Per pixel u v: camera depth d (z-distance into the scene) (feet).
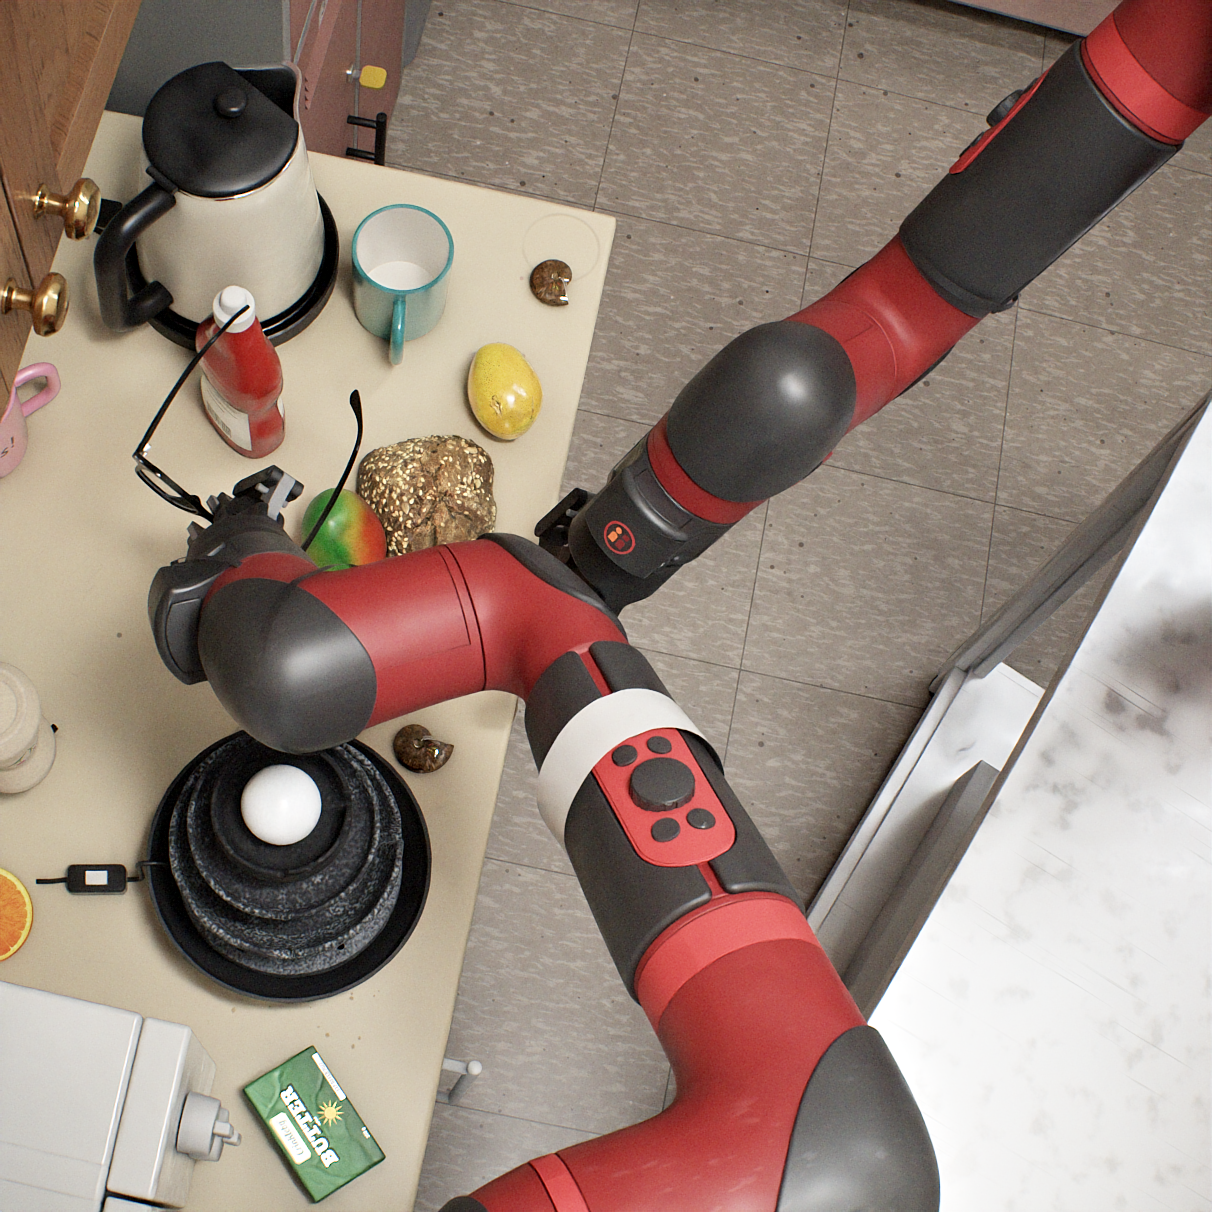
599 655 3.434
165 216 4.934
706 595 8.576
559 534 4.820
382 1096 4.869
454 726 5.186
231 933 4.493
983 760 7.641
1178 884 5.235
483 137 9.132
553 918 8.063
